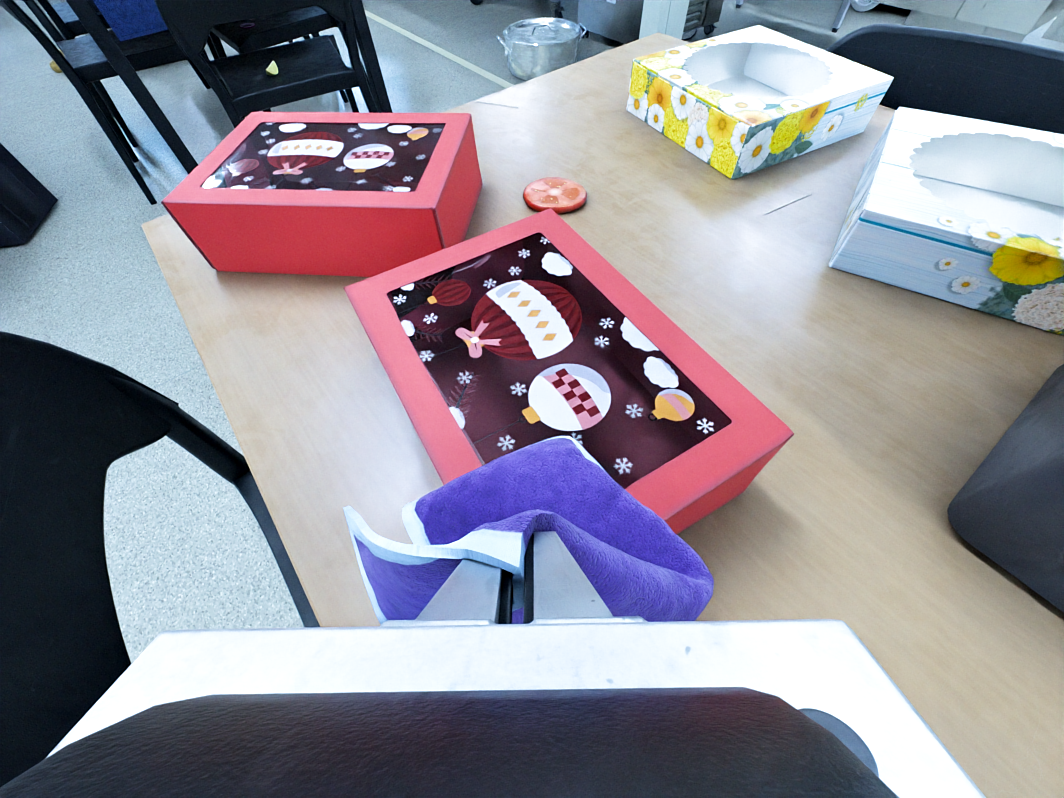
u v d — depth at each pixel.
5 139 2.247
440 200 0.340
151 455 1.150
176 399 1.252
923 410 0.293
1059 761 0.192
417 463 0.286
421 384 0.234
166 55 1.608
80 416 0.405
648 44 0.679
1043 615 0.223
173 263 0.417
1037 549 0.212
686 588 0.144
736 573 0.240
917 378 0.308
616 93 0.586
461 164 0.391
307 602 0.504
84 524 0.362
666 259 0.391
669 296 0.364
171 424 0.503
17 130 2.302
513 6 3.127
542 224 0.311
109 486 1.104
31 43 3.099
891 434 0.284
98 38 1.184
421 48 2.734
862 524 0.253
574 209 0.434
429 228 0.343
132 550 1.009
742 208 0.429
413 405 0.227
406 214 0.335
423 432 0.218
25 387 0.369
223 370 0.338
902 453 0.277
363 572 0.150
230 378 0.334
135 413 0.463
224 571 0.974
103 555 0.360
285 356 0.344
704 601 0.152
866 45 0.550
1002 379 0.305
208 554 0.997
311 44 1.552
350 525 0.146
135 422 0.459
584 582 0.080
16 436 0.348
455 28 2.916
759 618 0.228
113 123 1.920
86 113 2.388
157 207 1.826
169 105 2.403
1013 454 0.237
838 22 2.564
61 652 0.284
